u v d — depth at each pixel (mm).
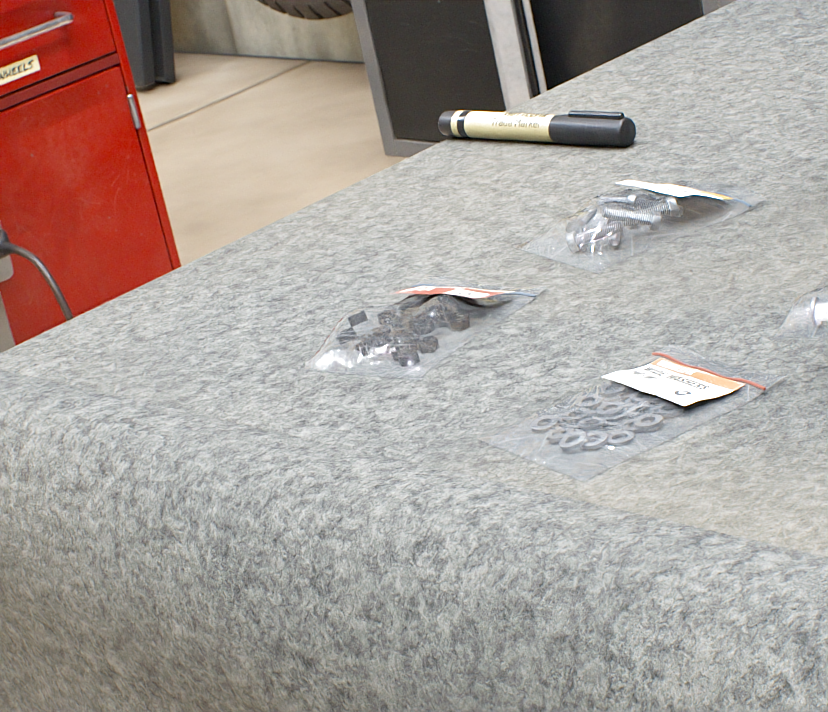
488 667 902
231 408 1096
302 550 980
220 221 4213
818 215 1171
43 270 2756
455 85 3951
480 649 905
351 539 961
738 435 952
